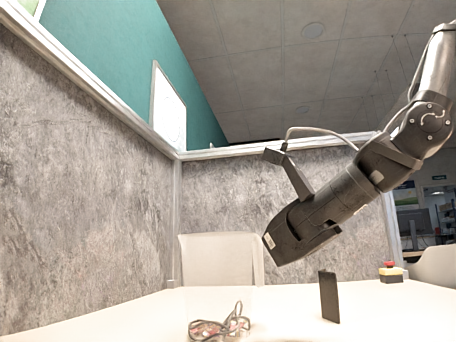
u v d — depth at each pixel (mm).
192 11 2214
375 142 357
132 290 902
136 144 1025
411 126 343
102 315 658
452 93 3539
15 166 509
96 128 791
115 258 828
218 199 1303
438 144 329
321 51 2764
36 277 532
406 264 4993
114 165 871
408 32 2454
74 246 659
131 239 932
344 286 986
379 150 354
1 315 432
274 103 3779
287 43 2643
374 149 359
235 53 2762
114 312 697
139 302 848
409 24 2350
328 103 3829
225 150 1328
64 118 660
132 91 1166
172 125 1590
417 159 340
